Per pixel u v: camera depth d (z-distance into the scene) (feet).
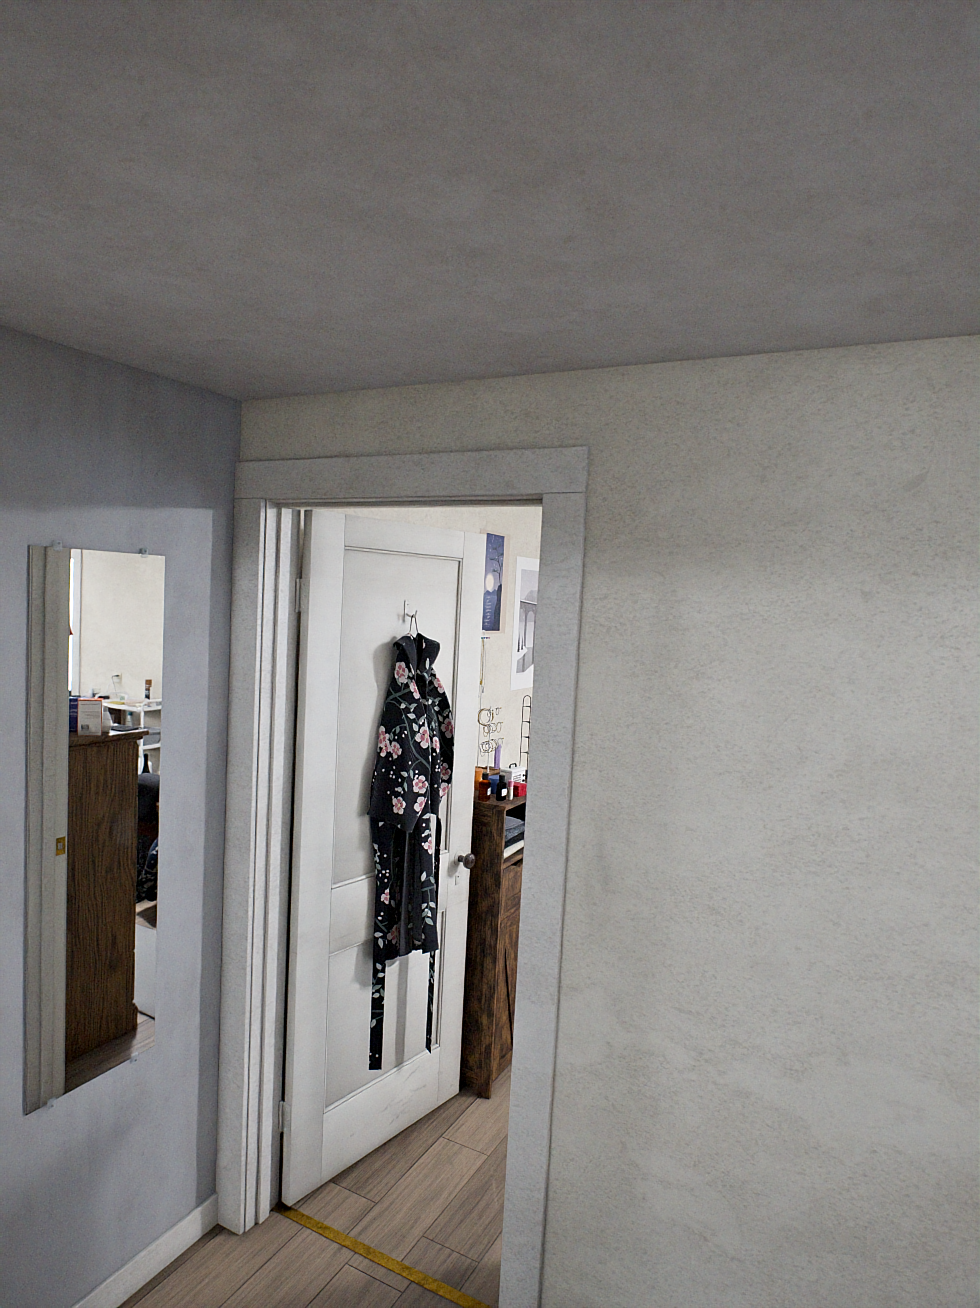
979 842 4.659
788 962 5.174
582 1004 5.845
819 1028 5.101
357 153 3.007
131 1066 6.637
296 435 6.867
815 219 3.333
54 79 2.638
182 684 6.806
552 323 4.752
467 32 2.329
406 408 6.349
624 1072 5.715
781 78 2.460
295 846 7.590
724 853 5.337
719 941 5.373
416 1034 9.101
